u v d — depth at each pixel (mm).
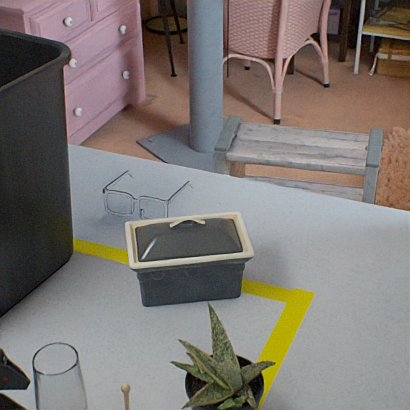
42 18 3100
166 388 1148
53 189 1287
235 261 1256
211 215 1344
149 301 1291
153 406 1120
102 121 3744
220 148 2059
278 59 3735
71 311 1293
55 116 1231
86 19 3397
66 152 1290
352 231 1480
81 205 1562
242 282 1353
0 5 3003
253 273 1374
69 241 1376
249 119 3898
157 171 1672
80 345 1225
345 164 2016
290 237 1465
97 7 3454
